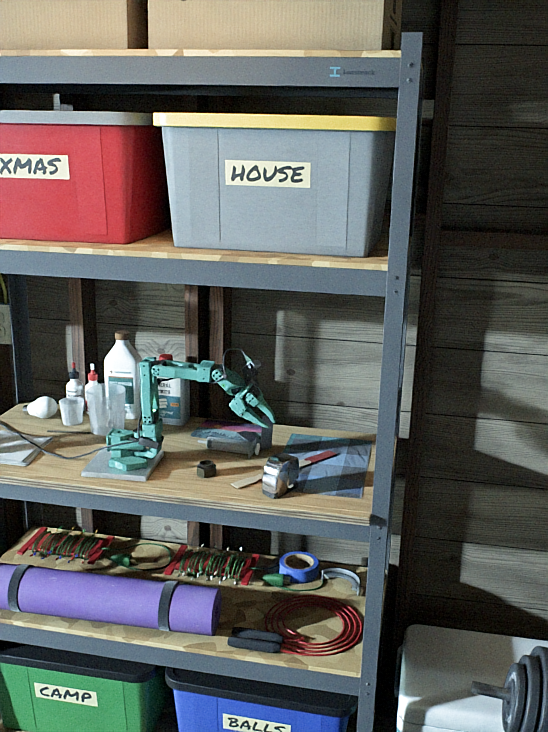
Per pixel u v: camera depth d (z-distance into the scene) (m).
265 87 1.839
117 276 1.578
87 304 2.145
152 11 1.496
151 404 1.724
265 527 1.671
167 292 2.148
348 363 2.103
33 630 1.876
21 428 2.015
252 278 1.524
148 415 1.730
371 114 1.914
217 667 1.799
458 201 1.931
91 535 2.286
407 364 2.072
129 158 1.576
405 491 2.078
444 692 1.847
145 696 1.951
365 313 2.056
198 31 1.485
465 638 2.049
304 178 1.503
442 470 2.135
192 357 2.090
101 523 2.365
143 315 2.181
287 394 2.162
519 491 2.109
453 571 2.213
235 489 1.704
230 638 1.803
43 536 2.202
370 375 2.100
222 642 1.822
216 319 2.047
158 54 1.439
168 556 2.185
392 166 1.939
